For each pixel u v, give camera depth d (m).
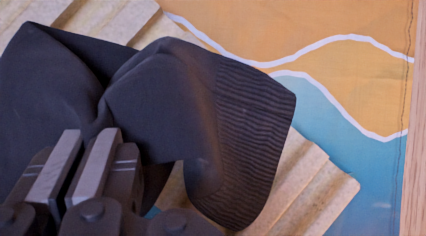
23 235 0.078
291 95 0.184
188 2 0.210
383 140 0.245
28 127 0.136
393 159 0.248
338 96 0.236
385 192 0.249
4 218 0.080
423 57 0.248
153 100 0.128
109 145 0.111
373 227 0.249
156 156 0.128
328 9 0.229
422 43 0.247
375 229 0.249
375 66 0.239
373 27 0.237
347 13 0.232
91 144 0.111
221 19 0.215
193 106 0.137
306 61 0.229
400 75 0.244
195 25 0.212
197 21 0.212
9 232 0.079
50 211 0.091
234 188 0.168
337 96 0.235
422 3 0.244
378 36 0.238
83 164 0.102
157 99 0.129
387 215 0.251
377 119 0.243
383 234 0.251
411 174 0.253
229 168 0.167
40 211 0.091
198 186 0.147
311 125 0.233
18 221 0.081
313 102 0.232
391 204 0.251
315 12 0.228
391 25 0.240
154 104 0.128
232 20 0.217
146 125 0.128
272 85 0.181
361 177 0.244
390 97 0.244
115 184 0.102
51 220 0.091
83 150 0.113
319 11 0.228
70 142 0.111
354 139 0.240
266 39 0.222
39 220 0.089
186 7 0.210
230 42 0.218
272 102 0.181
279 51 0.225
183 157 0.128
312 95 0.232
